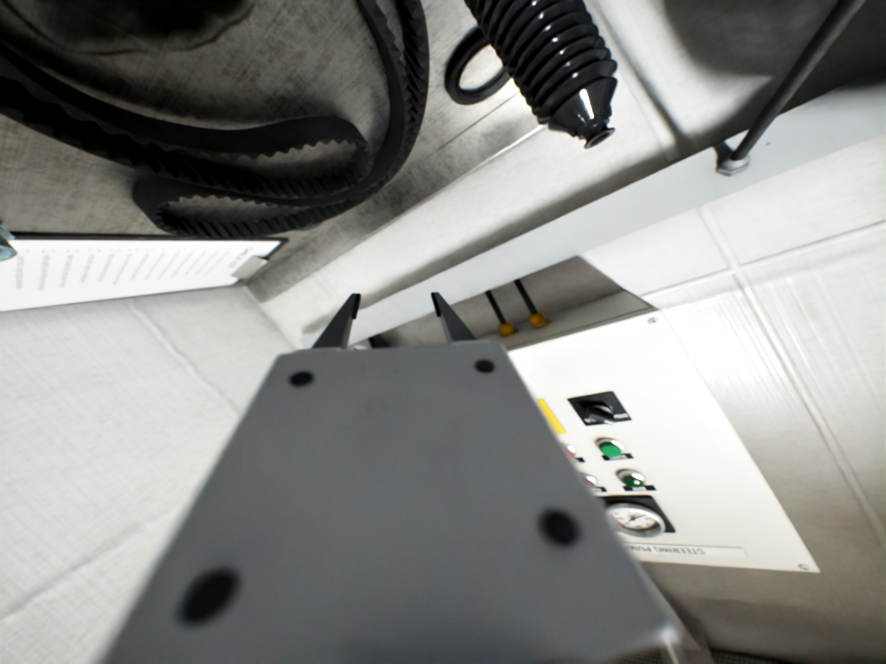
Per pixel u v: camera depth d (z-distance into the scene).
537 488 0.056
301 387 0.076
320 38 0.196
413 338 0.562
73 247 0.293
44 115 0.168
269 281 0.611
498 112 0.360
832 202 0.306
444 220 0.451
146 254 0.358
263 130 0.242
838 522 0.430
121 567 0.354
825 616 0.498
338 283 0.571
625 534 0.376
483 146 0.380
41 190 0.222
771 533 0.308
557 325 0.356
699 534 0.339
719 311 0.377
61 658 0.299
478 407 0.074
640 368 0.287
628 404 0.306
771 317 0.361
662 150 0.335
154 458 0.422
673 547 0.357
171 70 0.179
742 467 0.291
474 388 0.080
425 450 0.062
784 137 0.267
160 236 0.338
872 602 0.461
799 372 0.374
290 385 0.076
